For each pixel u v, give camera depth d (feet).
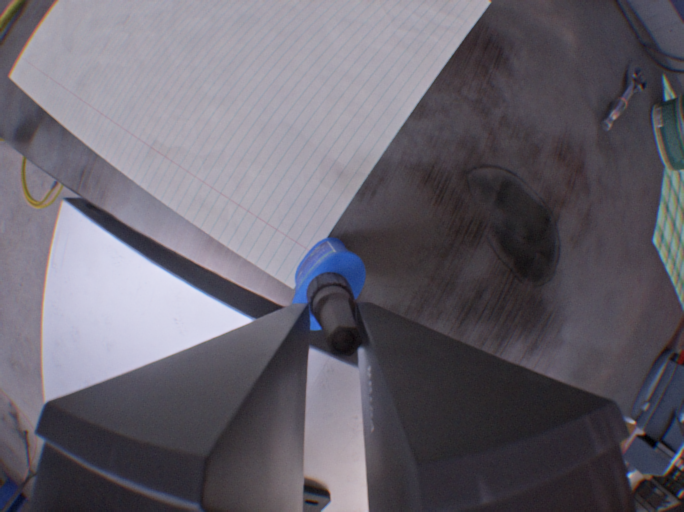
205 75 0.518
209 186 0.559
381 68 0.563
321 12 0.524
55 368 0.548
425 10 0.547
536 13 0.574
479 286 0.664
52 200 2.897
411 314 0.651
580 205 0.677
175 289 0.572
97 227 0.525
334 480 0.699
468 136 0.608
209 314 0.589
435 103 0.589
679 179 0.767
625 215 0.715
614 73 0.637
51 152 0.476
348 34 0.541
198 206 0.562
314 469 0.683
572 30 0.594
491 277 0.665
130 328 0.569
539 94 0.614
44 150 0.469
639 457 0.712
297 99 0.554
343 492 0.712
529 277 0.678
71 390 0.564
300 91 0.552
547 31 0.587
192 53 0.503
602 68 0.628
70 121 0.473
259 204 0.578
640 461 0.689
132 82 0.491
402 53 0.561
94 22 0.423
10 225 2.785
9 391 3.094
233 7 0.494
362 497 0.726
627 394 0.901
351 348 0.262
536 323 0.708
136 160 0.526
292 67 0.541
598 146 0.661
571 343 0.746
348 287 0.366
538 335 0.716
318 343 0.661
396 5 0.538
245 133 0.552
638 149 0.693
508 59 0.590
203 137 0.541
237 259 0.589
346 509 0.730
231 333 0.205
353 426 0.672
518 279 0.677
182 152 0.540
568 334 0.737
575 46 0.604
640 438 0.784
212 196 0.563
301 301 0.402
